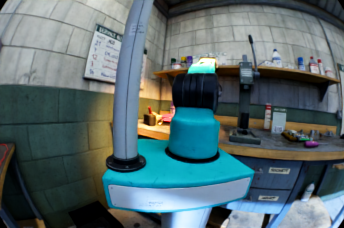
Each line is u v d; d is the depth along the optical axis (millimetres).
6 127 182
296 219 316
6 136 177
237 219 600
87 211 577
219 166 236
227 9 989
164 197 174
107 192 162
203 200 184
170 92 1407
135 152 223
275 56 727
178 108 297
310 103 620
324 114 509
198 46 1213
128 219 754
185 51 1297
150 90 1308
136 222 738
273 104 850
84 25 551
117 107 201
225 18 1021
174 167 231
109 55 794
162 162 251
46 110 447
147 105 1291
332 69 372
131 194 166
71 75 573
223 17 1031
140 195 168
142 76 1154
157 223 762
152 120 776
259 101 922
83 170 670
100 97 797
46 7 230
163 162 251
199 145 260
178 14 1320
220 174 201
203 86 268
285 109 592
